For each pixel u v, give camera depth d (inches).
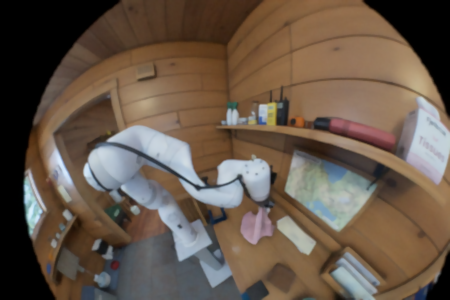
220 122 40.84
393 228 5.01
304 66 9.79
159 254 41.91
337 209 13.31
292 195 22.90
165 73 20.31
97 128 36.06
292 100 15.17
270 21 7.07
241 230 21.66
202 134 39.93
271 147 25.74
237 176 9.30
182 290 29.33
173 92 25.72
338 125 7.63
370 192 8.08
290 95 15.08
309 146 15.99
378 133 4.44
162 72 19.56
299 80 11.98
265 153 28.59
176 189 46.12
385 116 4.17
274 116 16.54
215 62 25.42
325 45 5.03
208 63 24.71
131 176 5.11
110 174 3.86
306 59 8.76
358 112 7.05
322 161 14.13
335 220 13.87
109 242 33.16
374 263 6.78
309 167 16.82
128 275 26.83
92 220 23.31
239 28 13.29
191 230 19.23
